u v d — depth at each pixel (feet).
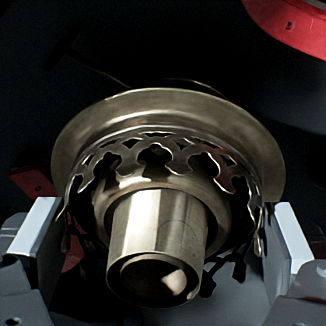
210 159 0.554
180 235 0.491
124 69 0.665
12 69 0.676
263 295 0.895
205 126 0.544
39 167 0.730
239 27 0.623
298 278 0.419
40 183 0.740
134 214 0.510
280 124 0.697
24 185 0.745
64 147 0.585
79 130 0.571
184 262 0.494
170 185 0.515
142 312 0.943
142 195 0.525
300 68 0.648
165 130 0.522
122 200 0.539
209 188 0.522
